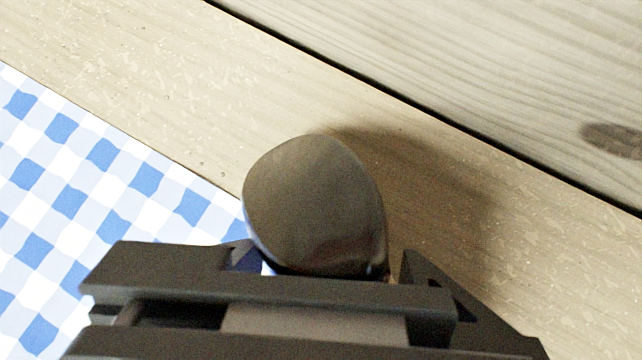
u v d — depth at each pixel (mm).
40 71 200
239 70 194
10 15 208
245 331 78
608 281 162
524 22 115
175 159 185
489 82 151
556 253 166
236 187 180
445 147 179
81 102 195
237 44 197
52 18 206
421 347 83
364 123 184
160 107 192
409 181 176
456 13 127
